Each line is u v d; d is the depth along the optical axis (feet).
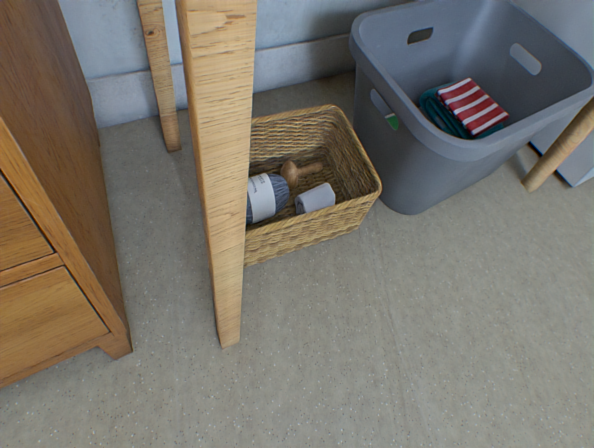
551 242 2.854
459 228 2.779
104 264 1.560
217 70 0.752
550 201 3.105
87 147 1.852
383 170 2.585
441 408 2.046
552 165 2.886
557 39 2.768
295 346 2.100
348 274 2.410
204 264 2.282
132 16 2.346
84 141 1.805
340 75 3.594
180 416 1.822
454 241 2.703
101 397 1.811
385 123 2.357
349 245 2.534
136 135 2.758
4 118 0.815
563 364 2.311
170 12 2.444
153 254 2.263
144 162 2.634
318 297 2.287
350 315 2.257
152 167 2.621
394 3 3.366
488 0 3.039
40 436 1.689
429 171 2.229
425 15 2.796
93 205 1.634
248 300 2.203
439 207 2.862
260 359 2.030
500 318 2.416
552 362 2.306
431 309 2.369
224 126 0.869
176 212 2.452
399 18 2.663
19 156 0.879
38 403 1.756
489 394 2.132
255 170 2.723
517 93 3.066
